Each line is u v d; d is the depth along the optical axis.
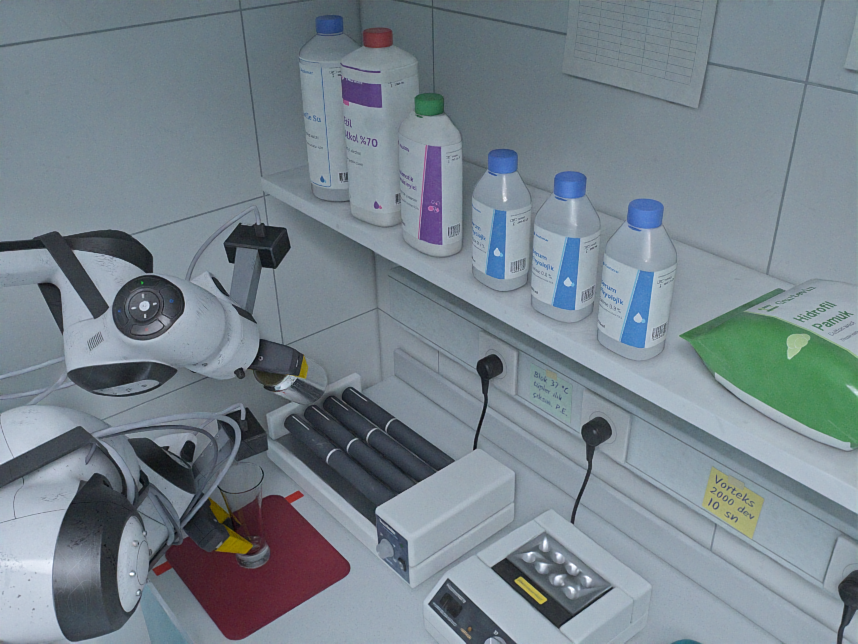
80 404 1.351
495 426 1.483
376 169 1.065
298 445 1.432
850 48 0.817
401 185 1.029
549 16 1.099
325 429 1.414
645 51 1.000
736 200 0.976
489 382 1.482
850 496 0.666
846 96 0.840
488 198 0.904
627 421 1.159
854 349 0.679
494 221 0.907
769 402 0.721
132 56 1.196
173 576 1.251
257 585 1.230
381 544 1.208
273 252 1.018
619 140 1.079
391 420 1.418
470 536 1.253
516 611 1.070
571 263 0.848
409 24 1.322
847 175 0.866
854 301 0.744
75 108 1.173
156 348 0.846
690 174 1.013
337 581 1.235
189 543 1.305
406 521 1.184
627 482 1.289
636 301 0.788
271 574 1.248
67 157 1.191
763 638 1.138
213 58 1.275
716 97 0.952
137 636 1.615
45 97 1.142
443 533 1.203
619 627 1.089
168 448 1.140
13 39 1.091
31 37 1.103
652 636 1.144
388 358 1.731
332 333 1.644
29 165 1.162
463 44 1.243
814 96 0.865
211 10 1.245
